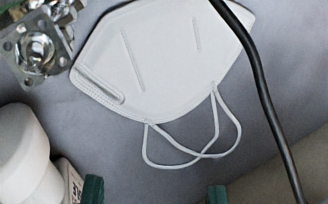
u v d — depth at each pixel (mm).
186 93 391
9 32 270
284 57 401
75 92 376
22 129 336
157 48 360
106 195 452
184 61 372
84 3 305
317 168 449
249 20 367
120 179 443
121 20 343
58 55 285
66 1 292
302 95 431
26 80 295
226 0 353
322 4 377
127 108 390
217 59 378
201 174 463
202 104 411
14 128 339
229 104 418
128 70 366
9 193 335
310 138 469
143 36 351
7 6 294
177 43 361
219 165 461
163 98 389
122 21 343
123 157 428
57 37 278
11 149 329
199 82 387
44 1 290
